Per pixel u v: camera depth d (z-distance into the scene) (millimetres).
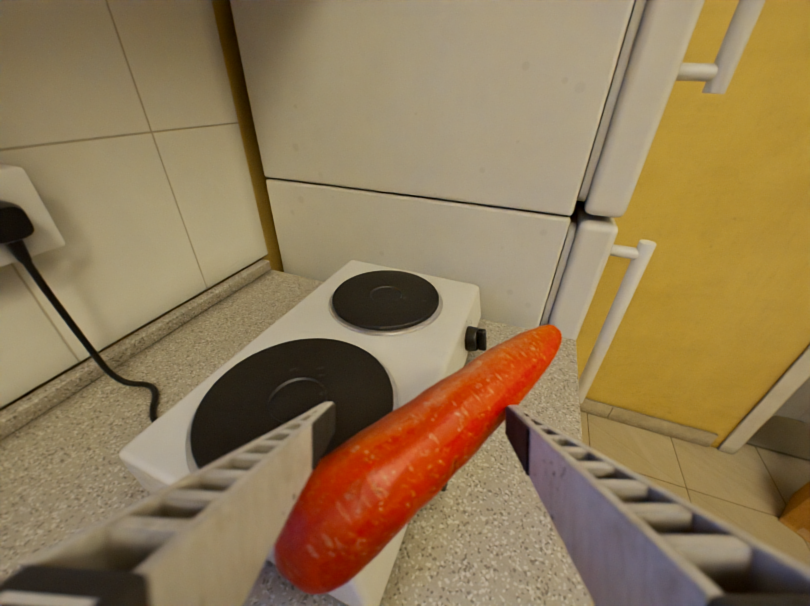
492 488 318
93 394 403
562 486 85
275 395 311
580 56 365
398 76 443
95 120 380
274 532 84
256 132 569
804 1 703
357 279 497
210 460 253
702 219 976
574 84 379
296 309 445
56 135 351
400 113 466
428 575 259
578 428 377
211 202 546
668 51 337
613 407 1416
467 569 263
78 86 359
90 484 312
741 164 881
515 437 123
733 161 884
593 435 1387
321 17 440
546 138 417
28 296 358
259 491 76
